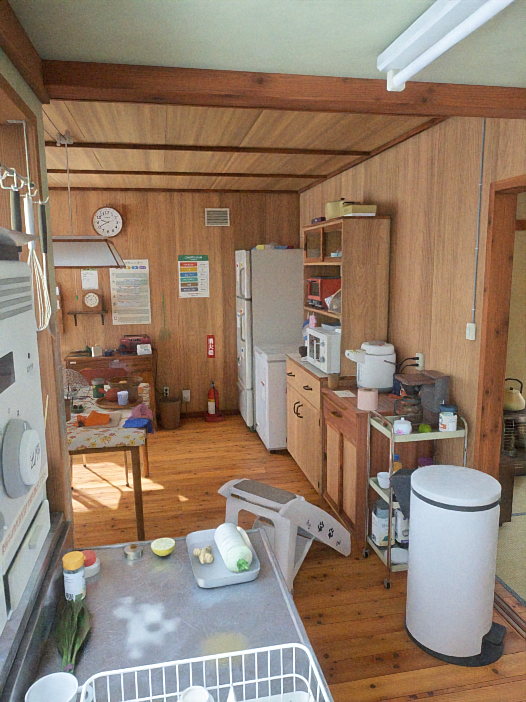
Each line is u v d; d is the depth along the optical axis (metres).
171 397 5.169
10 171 1.016
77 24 1.090
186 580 1.286
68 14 1.046
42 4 1.005
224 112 2.511
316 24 1.103
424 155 2.798
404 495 2.207
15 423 0.465
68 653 1.032
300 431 3.826
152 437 4.796
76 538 3.033
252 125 2.752
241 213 5.175
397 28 1.126
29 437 0.465
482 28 1.131
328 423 3.225
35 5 1.009
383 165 3.304
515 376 4.119
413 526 2.130
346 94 1.425
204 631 1.106
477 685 1.948
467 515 1.964
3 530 0.395
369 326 3.300
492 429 2.409
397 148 3.104
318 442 3.384
